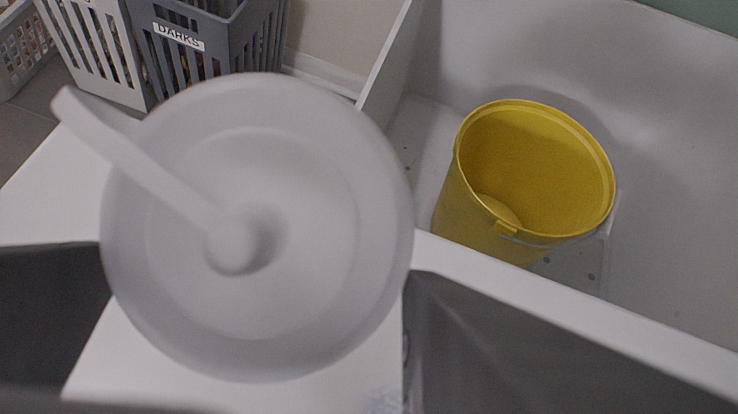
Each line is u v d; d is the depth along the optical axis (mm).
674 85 842
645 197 866
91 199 335
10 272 88
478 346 51
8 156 1424
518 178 870
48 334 100
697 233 703
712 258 656
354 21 1517
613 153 982
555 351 51
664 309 704
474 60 925
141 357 291
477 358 51
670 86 845
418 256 352
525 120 783
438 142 977
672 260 731
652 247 789
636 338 347
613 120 927
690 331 641
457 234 759
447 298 80
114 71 1586
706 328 618
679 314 672
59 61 1616
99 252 118
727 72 783
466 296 85
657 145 897
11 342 89
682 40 784
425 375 82
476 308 73
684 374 340
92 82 1523
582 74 879
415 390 90
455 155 689
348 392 300
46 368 101
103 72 1502
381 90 697
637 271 801
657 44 800
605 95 895
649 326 353
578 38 833
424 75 984
